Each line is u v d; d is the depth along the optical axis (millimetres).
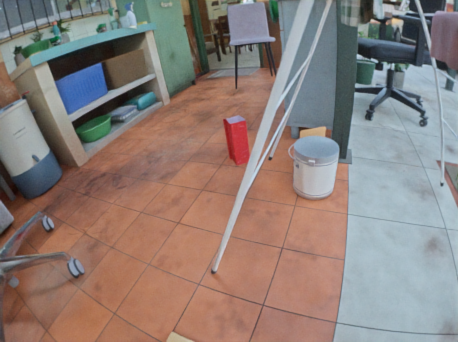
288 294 578
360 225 715
